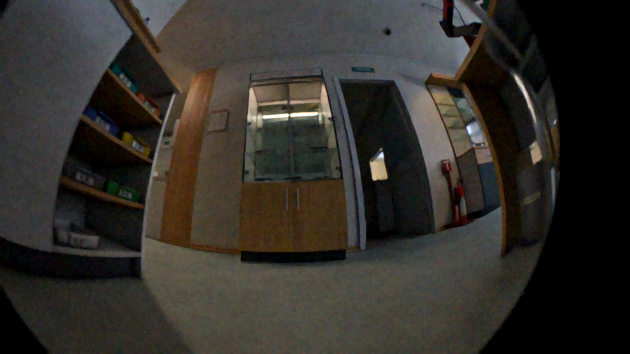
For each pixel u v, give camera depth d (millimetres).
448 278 280
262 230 1272
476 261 249
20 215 111
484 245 313
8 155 98
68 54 248
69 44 240
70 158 588
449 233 948
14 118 112
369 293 431
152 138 737
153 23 1171
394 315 239
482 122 331
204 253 1437
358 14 1742
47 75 196
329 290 544
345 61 2344
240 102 2306
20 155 137
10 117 99
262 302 471
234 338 245
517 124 216
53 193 231
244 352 195
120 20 407
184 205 1864
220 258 1280
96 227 601
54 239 218
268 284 678
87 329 92
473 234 562
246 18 1969
